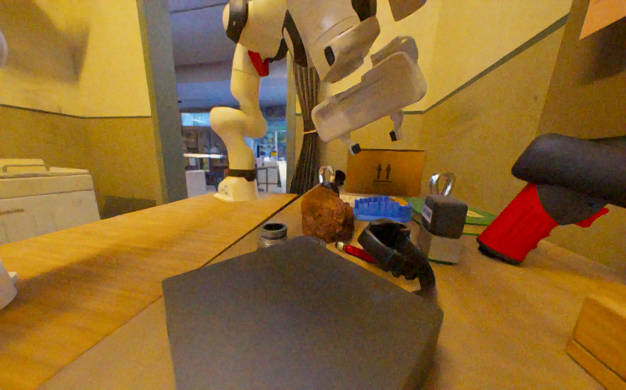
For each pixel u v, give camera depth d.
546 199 0.201
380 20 0.922
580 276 0.212
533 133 0.362
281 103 8.277
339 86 1.021
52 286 0.276
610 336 0.104
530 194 0.210
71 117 1.408
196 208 0.696
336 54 0.243
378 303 0.112
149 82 1.274
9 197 0.830
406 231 0.252
